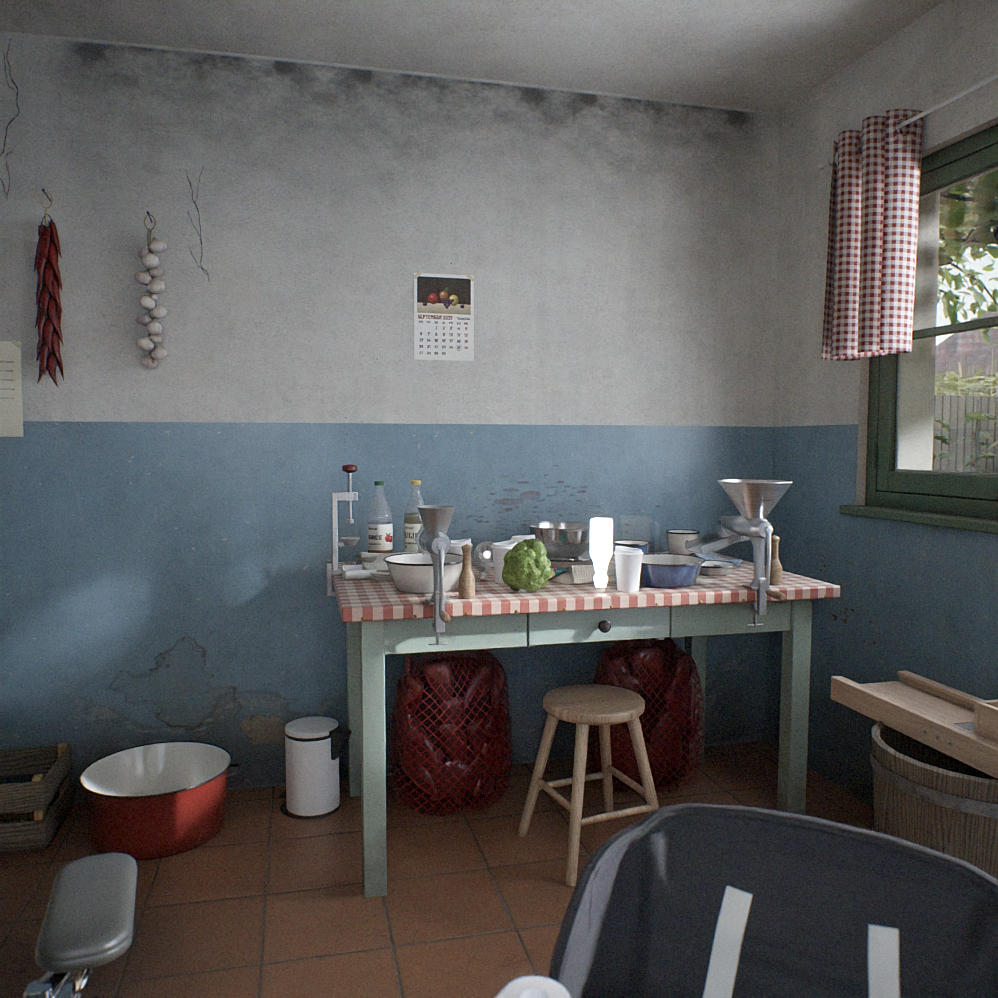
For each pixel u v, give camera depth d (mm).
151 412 2644
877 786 1876
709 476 3130
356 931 1971
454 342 2861
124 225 2590
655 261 3024
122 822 2273
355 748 2719
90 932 815
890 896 711
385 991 1752
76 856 2315
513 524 2957
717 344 3104
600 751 2743
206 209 2645
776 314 3151
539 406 2952
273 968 1827
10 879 2186
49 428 2575
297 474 2766
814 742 2947
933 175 2399
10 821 2351
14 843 2320
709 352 3098
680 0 2314
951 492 2354
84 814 2580
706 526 3140
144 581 2671
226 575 2731
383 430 2825
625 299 3005
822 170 2857
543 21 2438
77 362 2582
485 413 2907
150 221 2607
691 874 787
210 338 2673
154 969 1817
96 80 2543
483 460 2916
